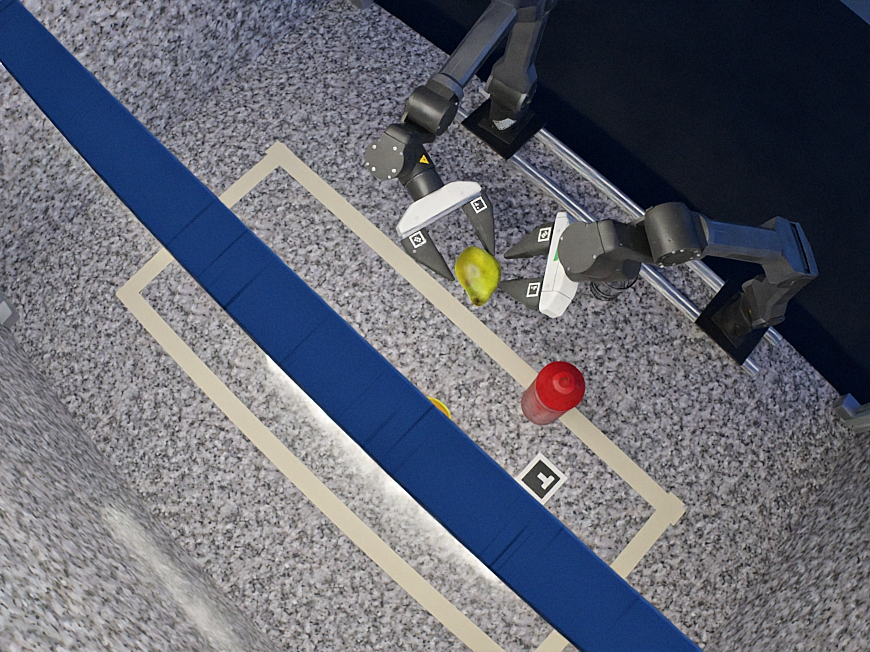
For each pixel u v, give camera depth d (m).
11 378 1.061
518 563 0.278
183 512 1.181
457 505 0.284
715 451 1.217
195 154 1.368
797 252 0.837
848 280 2.155
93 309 1.279
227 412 1.229
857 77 2.399
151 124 1.319
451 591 1.152
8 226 1.170
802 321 2.113
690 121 2.305
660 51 2.386
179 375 1.246
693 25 2.429
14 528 0.678
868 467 1.073
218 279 0.309
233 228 0.316
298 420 1.227
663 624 0.271
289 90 1.409
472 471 0.288
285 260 1.307
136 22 1.076
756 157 2.273
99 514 0.949
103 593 0.747
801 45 2.429
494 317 1.281
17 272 1.282
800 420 1.232
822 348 2.089
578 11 2.429
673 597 1.147
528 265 1.308
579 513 1.188
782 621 0.953
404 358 1.259
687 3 2.461
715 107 2.325
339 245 1.315
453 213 1.335
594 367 1.258
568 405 1.048
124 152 0.327
